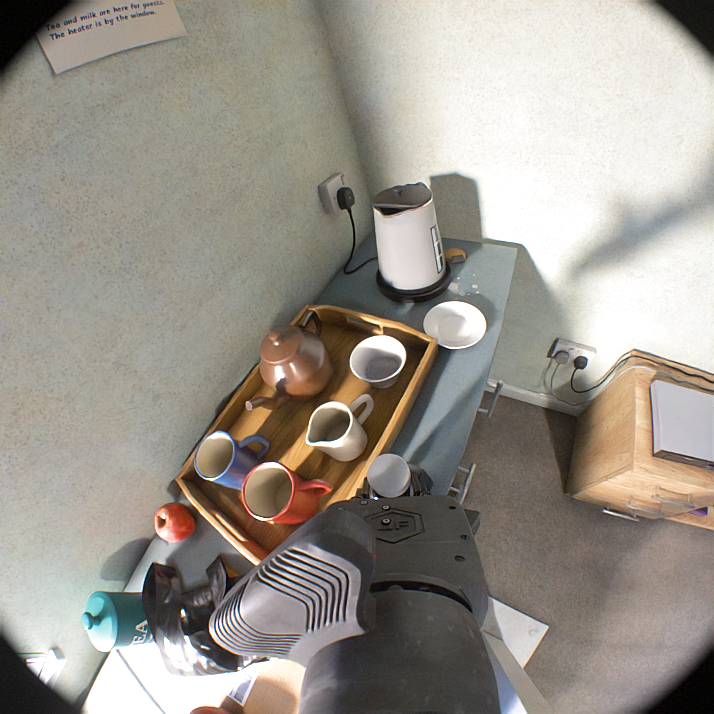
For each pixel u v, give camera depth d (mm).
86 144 212
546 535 896
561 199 549
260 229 517
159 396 417
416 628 71
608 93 314
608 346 791
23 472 220
